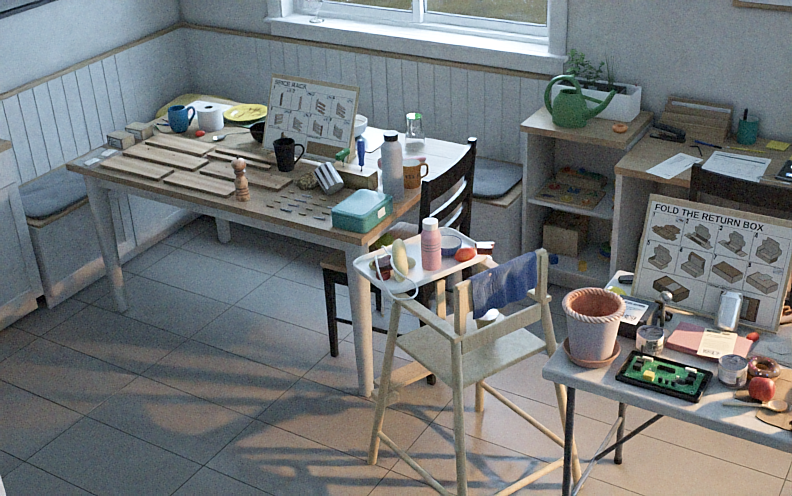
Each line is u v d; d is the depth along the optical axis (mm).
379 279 3265
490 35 4665
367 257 3394
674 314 3016
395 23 4916
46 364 4256
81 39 4963
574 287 4569
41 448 3770
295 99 4142
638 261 3076
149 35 5326
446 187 3687
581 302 2844
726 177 3495
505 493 3238
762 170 3817
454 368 3006
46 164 4912
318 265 4889
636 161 3950
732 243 2931
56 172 4827
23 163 4791
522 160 4718
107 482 3583
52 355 4314
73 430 3854
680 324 2925
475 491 3449
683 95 4189
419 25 4847
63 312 4621
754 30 3922
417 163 3868
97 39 5051
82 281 4790
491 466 3557
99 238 4425
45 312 4629
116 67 5170
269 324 4445
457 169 3735
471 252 3313
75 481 3596
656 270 3050
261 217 3741
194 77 5641
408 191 3837
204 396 4003
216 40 5430
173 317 4536
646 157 3979
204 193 3912
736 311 2877
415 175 3826
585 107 4141
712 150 4007
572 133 4129
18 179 4786
